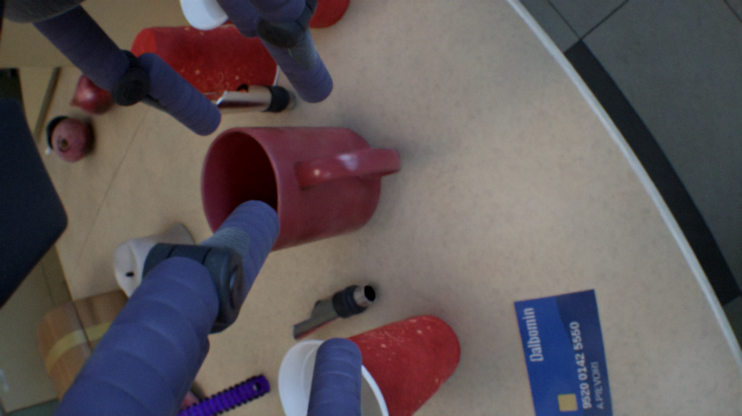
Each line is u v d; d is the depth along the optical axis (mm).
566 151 276
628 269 261
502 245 308
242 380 495
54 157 797
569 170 276
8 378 1446
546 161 284
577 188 274
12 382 1450
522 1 987
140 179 575
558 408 294
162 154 534
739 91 742
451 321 337
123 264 483
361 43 352
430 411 356
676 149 841
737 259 783
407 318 338
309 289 415
